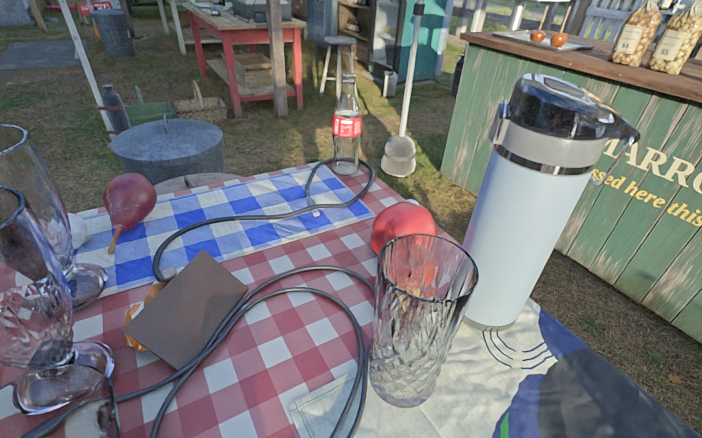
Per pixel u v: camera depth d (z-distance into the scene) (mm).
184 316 367
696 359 1446
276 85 3126
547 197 284
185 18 5619
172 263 464
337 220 557
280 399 330
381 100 3906
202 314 381
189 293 381
